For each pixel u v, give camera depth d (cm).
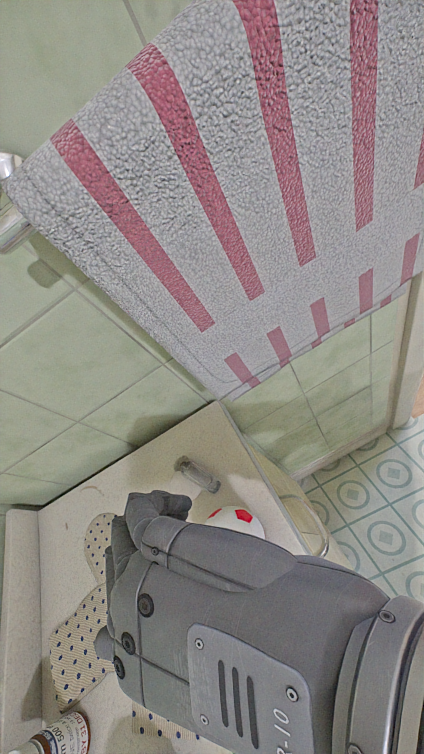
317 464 103.5
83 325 31.3
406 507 93.4
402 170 21.7
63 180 15.2
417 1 15.2
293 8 13.7
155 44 14.0
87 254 18.2
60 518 50.4
